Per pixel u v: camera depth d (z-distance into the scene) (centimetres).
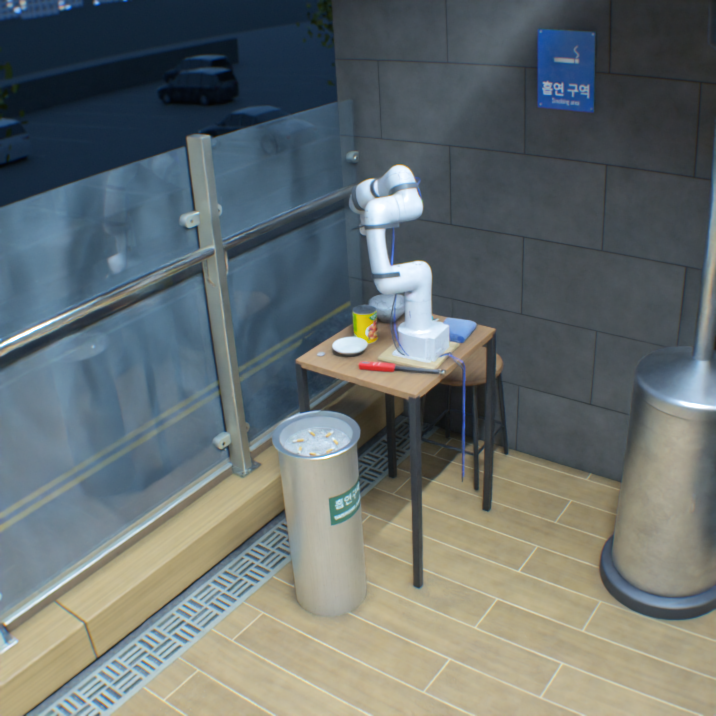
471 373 294.7
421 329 244.0
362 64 300.3
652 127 245.5
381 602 255.0
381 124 306.1
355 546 244.2
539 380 308.6
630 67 242.0
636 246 264.6
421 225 313.6
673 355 228.4
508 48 263.8
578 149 263.7
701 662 219.7
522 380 313.4
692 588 235.1
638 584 241.9
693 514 222.8
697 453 214.2
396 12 283.0
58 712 216.0
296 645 239.8
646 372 225.7
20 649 216.0
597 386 294.3
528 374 310.6
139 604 244.5
